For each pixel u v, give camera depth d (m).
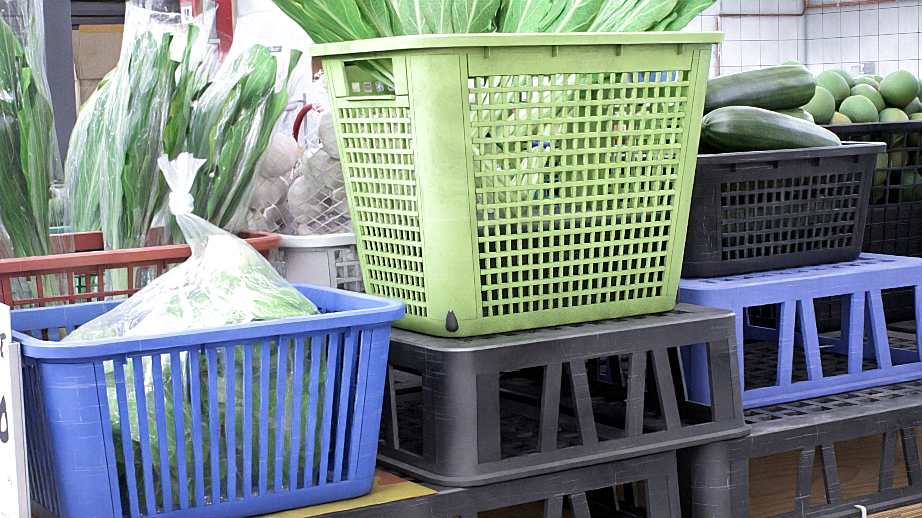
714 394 1.412
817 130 1.672
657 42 1.368
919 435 1.832
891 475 1.529
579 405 1.335
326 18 1.364
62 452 1.125
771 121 1.626
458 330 1.331
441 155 1.293
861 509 1.496
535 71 1.318
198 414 1.158
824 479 1.487
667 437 1.385
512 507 1.575
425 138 1.294
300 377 1.197
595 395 1.646
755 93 1.697
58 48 4.473
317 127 1.538
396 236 1.390
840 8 12.624
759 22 12.705
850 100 2.003
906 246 2.075
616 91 1.551
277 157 1.627
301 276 1.509
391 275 1.404
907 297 2.083
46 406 1.126
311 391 1.204
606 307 1.404
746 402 1.546
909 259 1.710
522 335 1.338
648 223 1.411
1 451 1.158
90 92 4.704
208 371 1.157
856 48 12.515
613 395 1.612
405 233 1.351
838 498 1.493
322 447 1.219
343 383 1.218
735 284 1.547
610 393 1.616
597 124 1.363
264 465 1.195
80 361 1.104
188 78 1.431
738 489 1.428
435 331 1.341
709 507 1.422
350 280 1.523
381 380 1.242
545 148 1.415
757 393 1.557
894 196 2.083
